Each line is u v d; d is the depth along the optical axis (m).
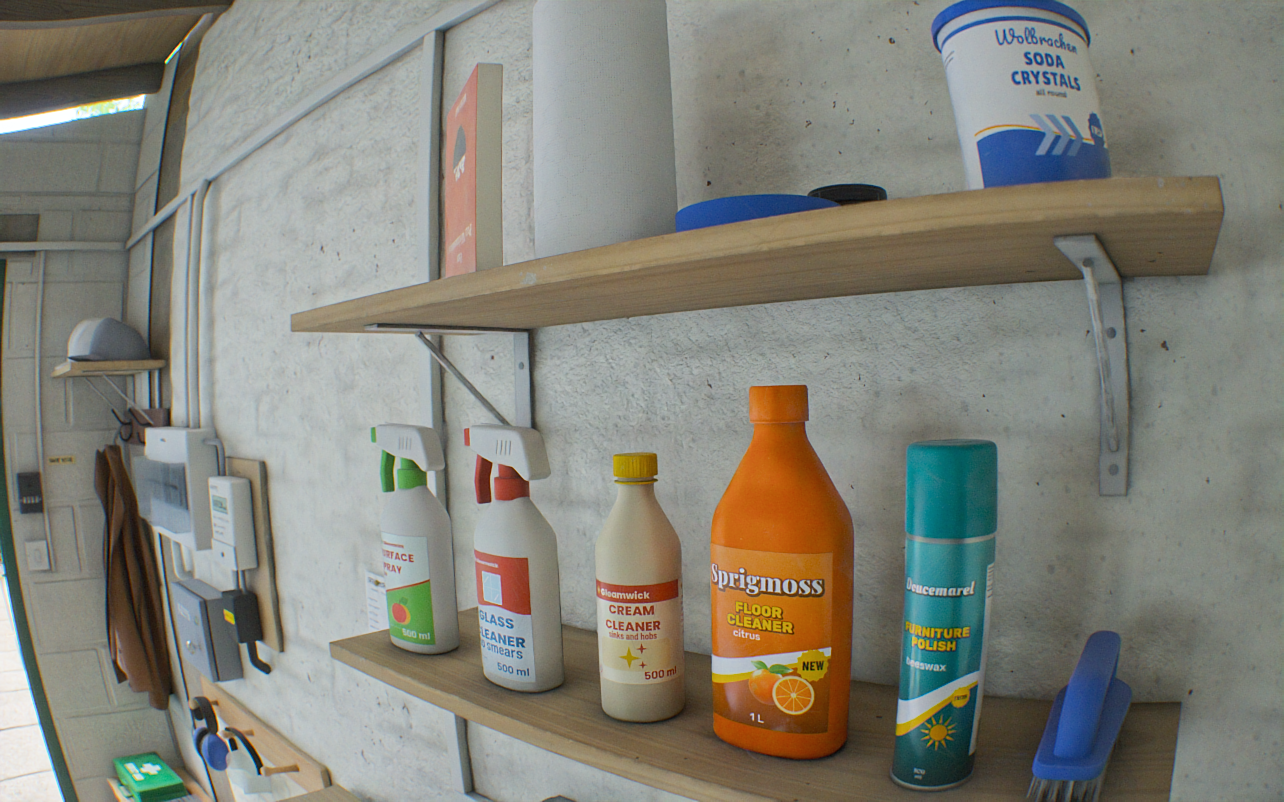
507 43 0.894
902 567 0.613
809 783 0.457
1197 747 0.429
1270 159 0.389
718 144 0.713
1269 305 0.405
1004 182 0.383
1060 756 0.362
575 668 0.708
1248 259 0.414
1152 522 0.478
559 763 0.874
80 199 1.877
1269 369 0.407
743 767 0.489
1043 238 0.361
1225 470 0.436
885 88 0.604
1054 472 0.531
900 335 0.611
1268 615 0.399
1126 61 0.464
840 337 0.646
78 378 1.911
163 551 1.864
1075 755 0.355
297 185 1.237
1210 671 0.432
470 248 0.686
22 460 1.732
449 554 0.759
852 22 0.619
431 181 0.962
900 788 0.432
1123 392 0.489
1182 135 0.441
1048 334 0.534
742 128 0.696
